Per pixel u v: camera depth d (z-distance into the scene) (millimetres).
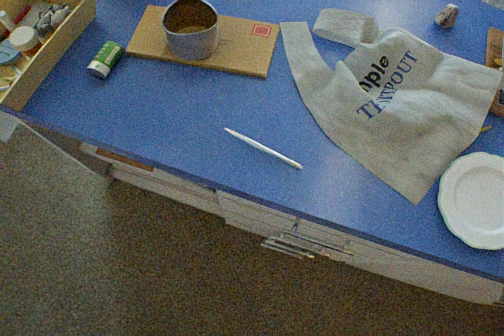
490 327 1344
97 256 1413
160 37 624
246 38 626
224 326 1347
